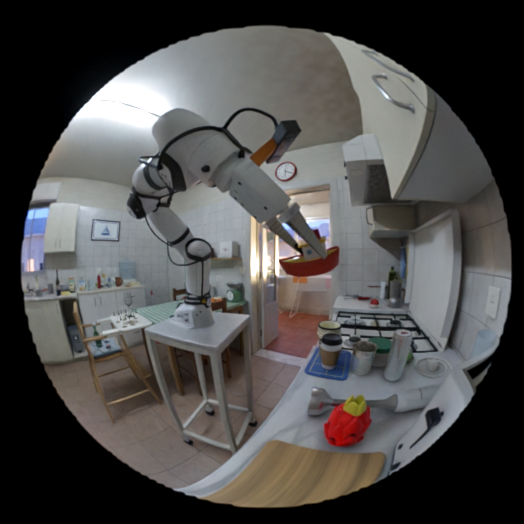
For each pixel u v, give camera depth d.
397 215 0.914
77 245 1.446
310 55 0.425
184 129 0.191
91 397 0.625
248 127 1.296
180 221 0.671
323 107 0.975
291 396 0.343
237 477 0.107
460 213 0.348
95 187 1.568
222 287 2.249
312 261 0.288
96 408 0.538
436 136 0.123
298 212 0.237
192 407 1.046
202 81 0.659
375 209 0.986
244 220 2.041
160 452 0.469
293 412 0.287
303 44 0.310
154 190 0.426
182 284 2.705
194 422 0.880
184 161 0.231
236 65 0.549
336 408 0.214
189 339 0.572
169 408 0.624
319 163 1.568
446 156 0.156
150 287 2.616
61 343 0.799
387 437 0.150
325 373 0.423
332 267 0.291
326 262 0.285
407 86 0.077
